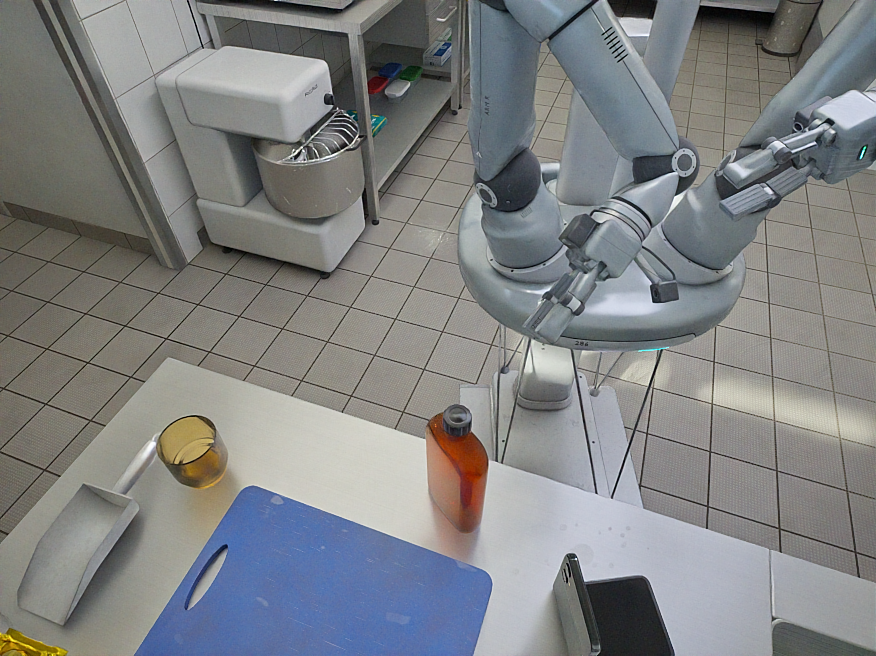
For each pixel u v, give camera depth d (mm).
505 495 769
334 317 2250
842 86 769
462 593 672
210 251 2539
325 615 657
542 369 1543
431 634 643
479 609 660
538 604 673
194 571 693
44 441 1872
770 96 3522
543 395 1632
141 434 840
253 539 719
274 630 647
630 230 613
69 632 658
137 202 2214
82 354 2130
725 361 2076
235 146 2143
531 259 945
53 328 2223
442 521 745
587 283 613
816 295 2308
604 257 611
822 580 689
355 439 831
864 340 2140
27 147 2300
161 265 2476
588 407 1679
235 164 2169
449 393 1990
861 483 1741
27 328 2225
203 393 891
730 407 1938
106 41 1846
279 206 2144
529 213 917
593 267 617
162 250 2390
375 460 807
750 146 867
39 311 2289
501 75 692
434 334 2182
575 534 731
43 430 1901
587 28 571
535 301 954
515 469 795
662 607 670
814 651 684
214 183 2239
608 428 1703
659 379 2023
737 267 1000
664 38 726
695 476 1763
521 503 761
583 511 752
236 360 2102
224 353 2126
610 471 1605
